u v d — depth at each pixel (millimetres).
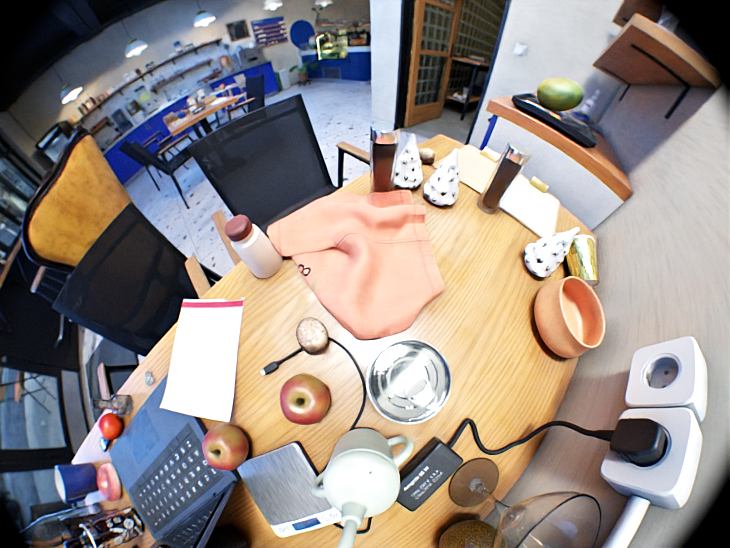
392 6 774
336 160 1693
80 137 212
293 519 146
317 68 3398
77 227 285
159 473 156
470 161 437
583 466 93
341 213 333
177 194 1777
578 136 261
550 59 494
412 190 391
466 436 199
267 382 246
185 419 204
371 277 286
